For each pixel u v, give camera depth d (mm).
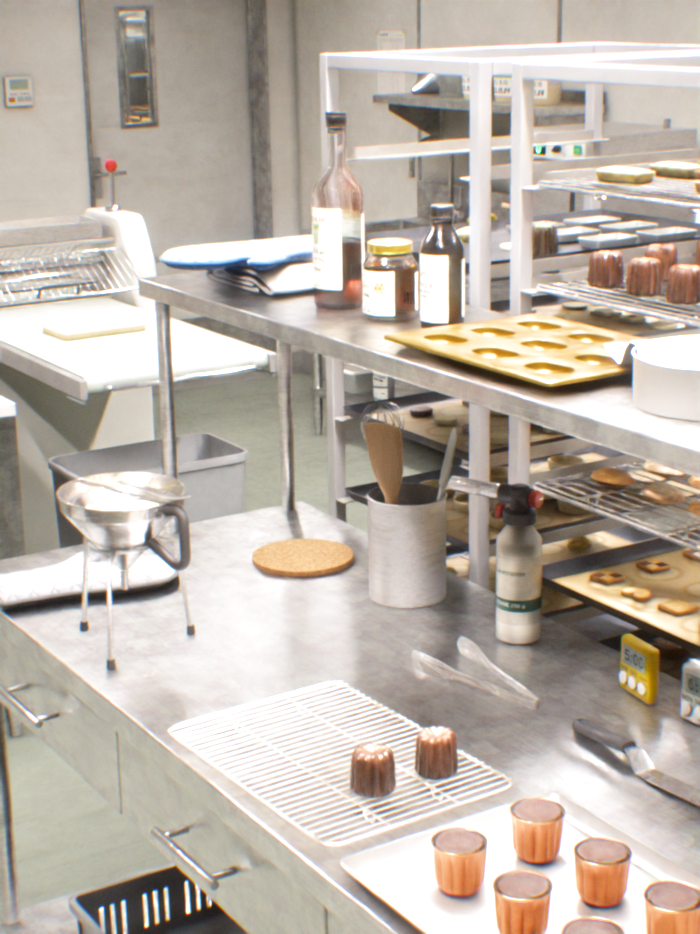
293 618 2560
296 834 1904
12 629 2573
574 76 2360
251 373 8121
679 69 2182
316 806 1969
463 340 2245
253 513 3079
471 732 2157
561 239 2979
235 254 2687
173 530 2971
